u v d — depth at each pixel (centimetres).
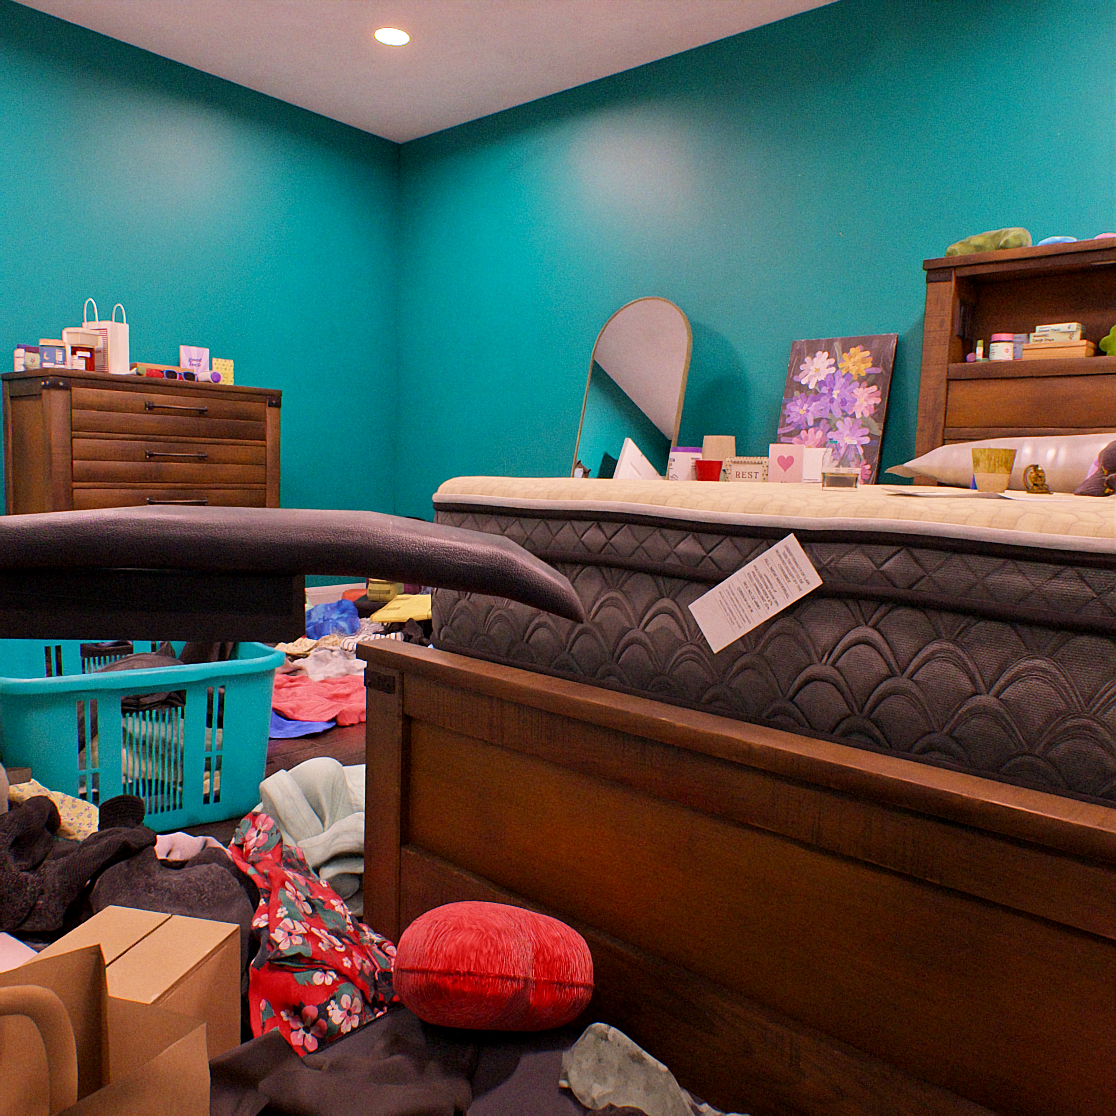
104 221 371.3
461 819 122.9
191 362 391.0
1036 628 81.3
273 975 111.3
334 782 168.2
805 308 334.0
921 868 80.4
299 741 245.0
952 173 297.9
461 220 451.1
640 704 101.7
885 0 309.3
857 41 316.3
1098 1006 73.2
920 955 82.5
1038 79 279.9
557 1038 97.8
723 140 352.7
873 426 310.4
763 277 344.5
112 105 369.7
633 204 382.2
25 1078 64.5
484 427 447.9
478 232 443.7
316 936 117.1
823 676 94.6
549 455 420.6
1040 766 81.4
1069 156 275.5
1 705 165.8
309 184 440.5
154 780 179.5
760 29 340.1
